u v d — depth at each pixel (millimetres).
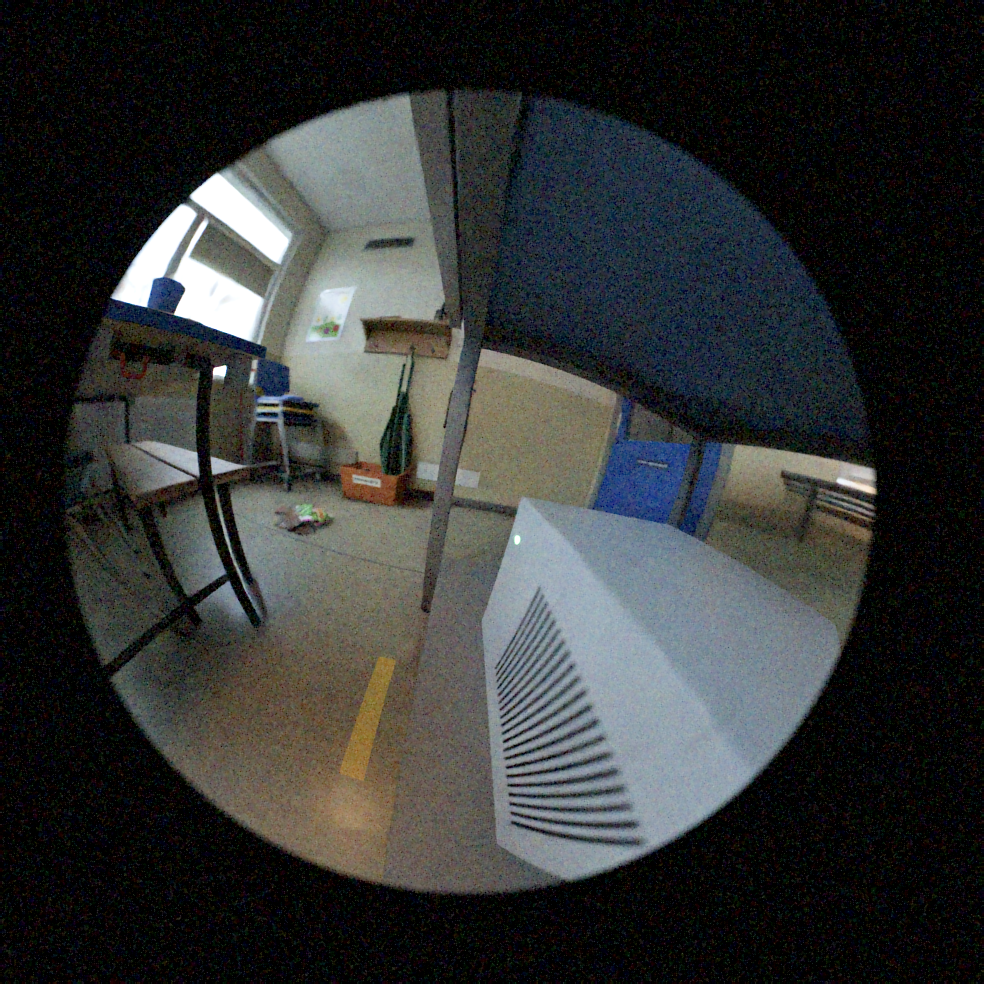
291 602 435
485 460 1648
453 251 153
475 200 69
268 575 482
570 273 165
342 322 1244
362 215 723
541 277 190
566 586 129
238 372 183
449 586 441
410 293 1217
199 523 485
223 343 126
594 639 84
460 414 417
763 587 69
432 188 59
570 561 132
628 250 90
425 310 1276
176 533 344
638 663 52
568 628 110
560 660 104
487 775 92
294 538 730
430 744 125
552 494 1744
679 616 63
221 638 206
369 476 1307
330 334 1276
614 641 71
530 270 182
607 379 391
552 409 1535
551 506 256
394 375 1432
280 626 345
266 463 1281
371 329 1277
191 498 590
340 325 1259
